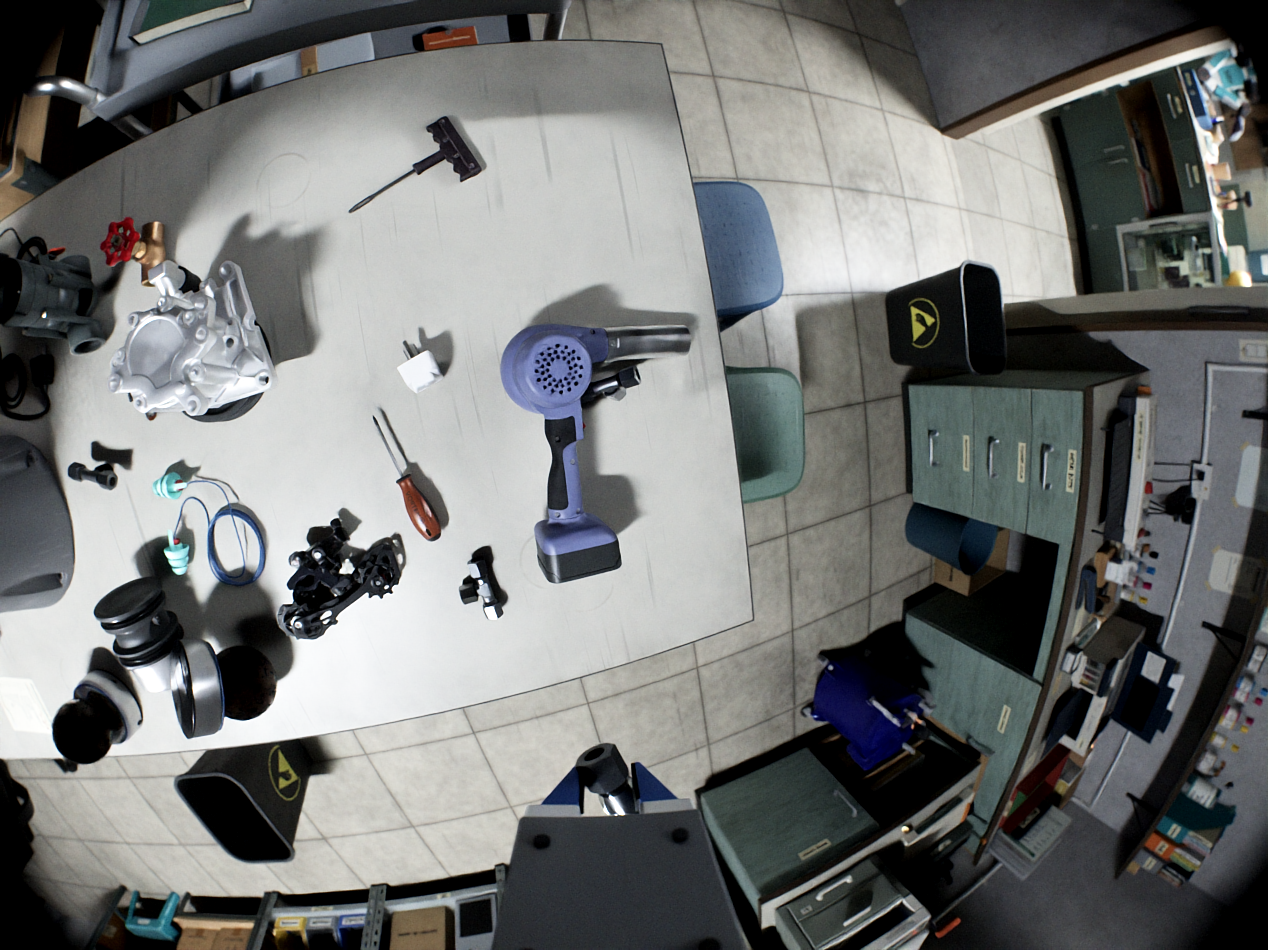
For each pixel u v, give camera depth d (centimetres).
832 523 156.5
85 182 23.7
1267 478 62.1
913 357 139.8
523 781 138.6
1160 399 95.8
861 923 92.0
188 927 86.3
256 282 35.3
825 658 163.1
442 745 127.4
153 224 27.6
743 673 156.9
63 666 30.8
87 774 81.9
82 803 80.3
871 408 153.3
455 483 46.0
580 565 44.2
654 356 47.0
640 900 10.1
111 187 25.6
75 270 23.8
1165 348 90.0
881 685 143.6
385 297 40.3
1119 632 104.5
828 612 164.2
